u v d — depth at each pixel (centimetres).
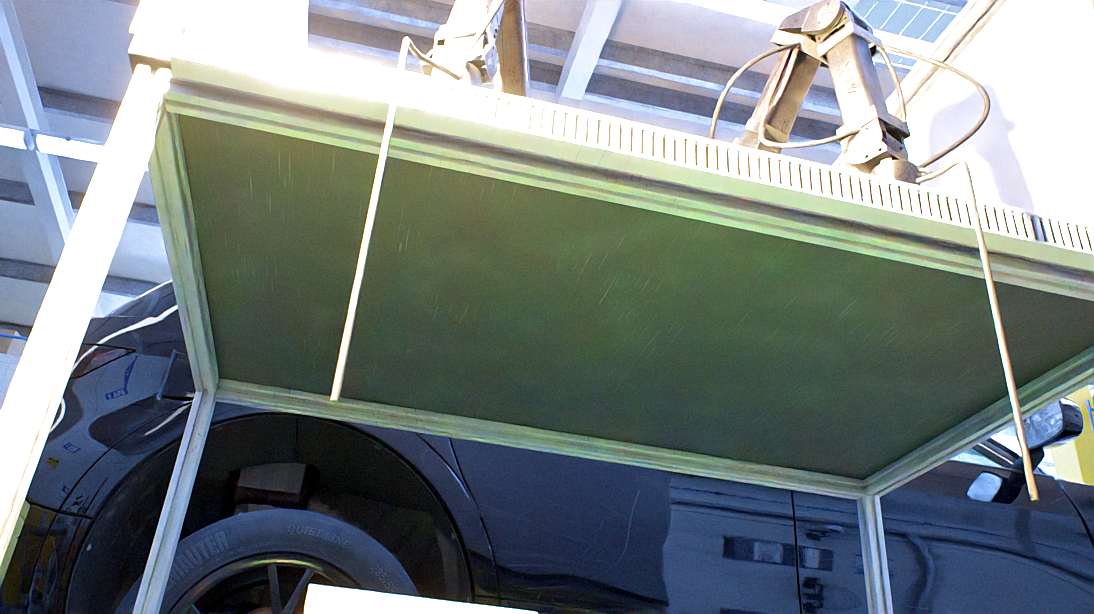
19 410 75.7
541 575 224.6
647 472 245.3
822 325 131.5
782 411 157.9
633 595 227.9
